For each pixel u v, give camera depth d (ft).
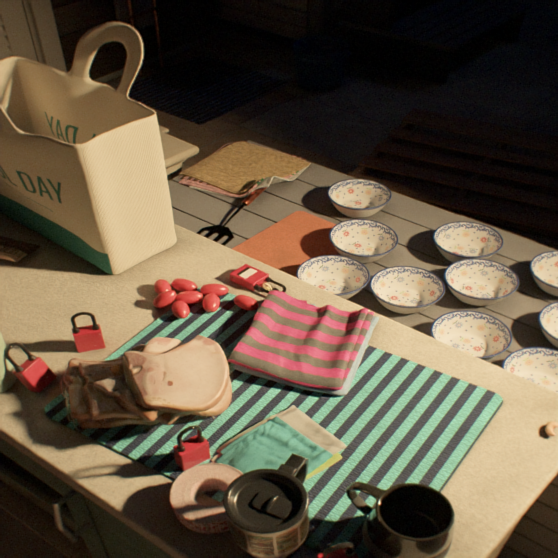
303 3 12.635
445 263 5.986
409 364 3.900
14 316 4.196
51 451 3.502
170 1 12.398
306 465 2.979
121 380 3.492
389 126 11.276
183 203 6.625
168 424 3.519
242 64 12.917
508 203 9.658
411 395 3.741
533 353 5.024
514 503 3.287
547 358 5.024
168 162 6.984
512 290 5.473
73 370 3.683
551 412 3.671
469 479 3.381
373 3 12.068
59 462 3.455
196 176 6.875
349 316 4.103
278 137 11.036
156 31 12.309
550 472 3.408
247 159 7.096
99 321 4.164
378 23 12.257
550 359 5.019
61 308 4.245
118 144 3.911
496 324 5.223
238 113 11.593
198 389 3.437
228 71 12.689
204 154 10.680
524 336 5.362
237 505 2.780
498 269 5.693
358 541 3.139
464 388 3.775
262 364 3.766
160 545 3.200
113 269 4.408
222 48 13.417
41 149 3.874
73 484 3.417
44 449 3.510
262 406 3.690
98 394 3.511
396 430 3.577
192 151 7.127
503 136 10.390
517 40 13.655
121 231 4.278
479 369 3.886
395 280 5.692
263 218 6.452
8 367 3.705
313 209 6.555
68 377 3.671
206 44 13.549
